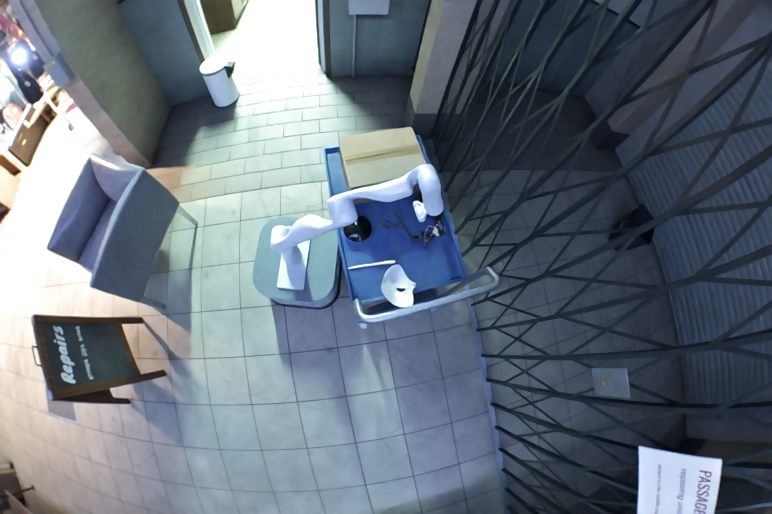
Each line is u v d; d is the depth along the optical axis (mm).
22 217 1179
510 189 2238
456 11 1192
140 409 1168
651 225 563
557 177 2397
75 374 656
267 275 1407
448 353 1723
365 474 1371
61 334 676
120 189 1044
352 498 1295
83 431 895
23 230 1154
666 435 1696
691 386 1797
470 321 1817
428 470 1437
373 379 1595
